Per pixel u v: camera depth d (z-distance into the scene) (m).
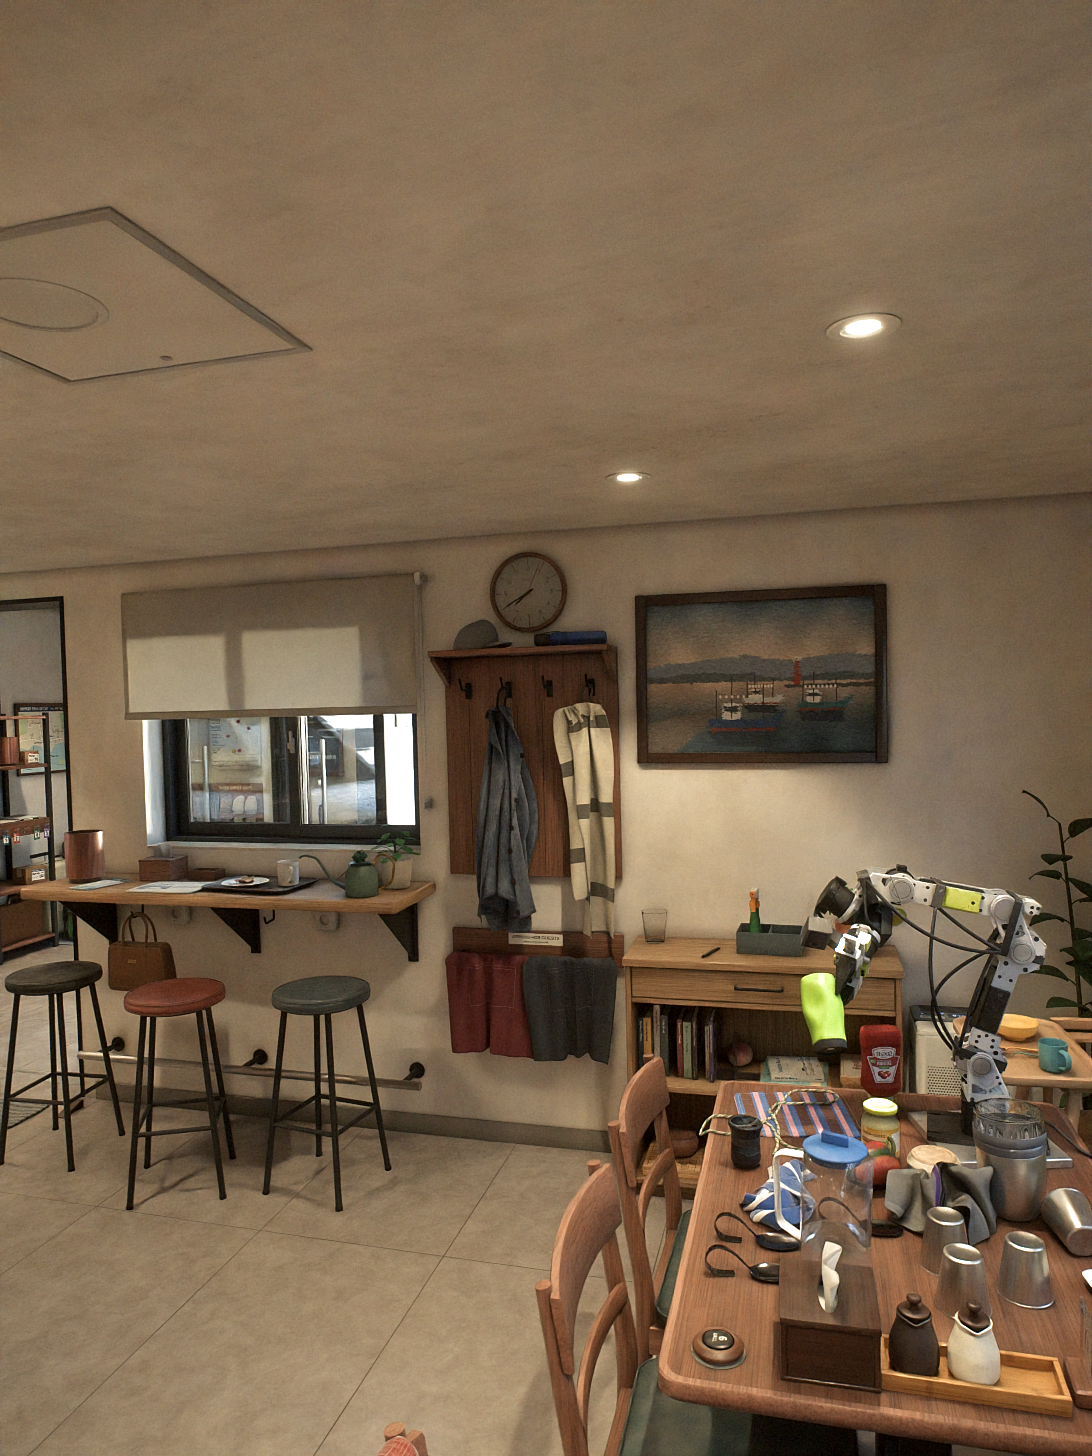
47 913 6.654
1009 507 2.962
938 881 1.821
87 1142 3.543
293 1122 3.686
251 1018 3.743
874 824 3.103
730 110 0.972
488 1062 3.487
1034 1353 1.225
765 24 0.846
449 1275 2.662
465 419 2.016
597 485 2.662
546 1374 2.252
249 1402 2.178
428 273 1.328
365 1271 2.690
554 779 3.361
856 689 3.094
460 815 3.459
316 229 1.196
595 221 1.195
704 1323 1.309
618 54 0.883
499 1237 2.850
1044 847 2.972
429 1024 3.543
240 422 1.992
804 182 1.113
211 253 1.250
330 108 0.953
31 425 1.966
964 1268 1.301
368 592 3.474
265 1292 2.600
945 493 2.870
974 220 1.210
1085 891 2.665
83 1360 2.330
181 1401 2.184
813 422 2.098
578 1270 1.461
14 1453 2.030
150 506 2.773
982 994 1.814
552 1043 3.295
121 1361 2.325
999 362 1.737
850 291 1.420
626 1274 2.646
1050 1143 1.768
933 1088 2.799
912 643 3.052
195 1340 2.401
